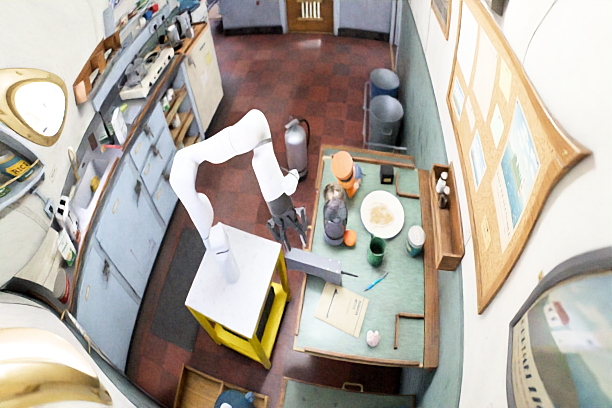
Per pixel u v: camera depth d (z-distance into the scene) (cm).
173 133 254.1
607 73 28.2
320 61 361.9
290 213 88.0
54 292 102.0
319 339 115.8
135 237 188.3
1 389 27.0
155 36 252.2
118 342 161.4
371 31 379.1
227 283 149.7
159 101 227.5
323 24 396.2
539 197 38.7
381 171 151.4
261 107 320.5
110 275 158.8
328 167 164.3
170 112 232.8
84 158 172.4
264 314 173.8
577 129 30.1
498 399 42.2
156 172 210.3
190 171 91.4
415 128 202.7
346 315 119.7
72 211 129.0
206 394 167.3
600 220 27.1
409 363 103.4
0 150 98.4
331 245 138.6
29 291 108.5
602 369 26.3
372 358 106.9
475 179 86.8
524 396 34.2
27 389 26.8
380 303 121.1
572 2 32.7
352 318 118.7
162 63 209.5
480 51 76.6
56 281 106.0
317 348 113.9
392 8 345.7
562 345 29.4
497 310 59.8
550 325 31.3
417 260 129.5
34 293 107.4
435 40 144.0
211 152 84.0
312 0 375.0
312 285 128.9
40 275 99.6
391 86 276.1
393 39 372.7
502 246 61.5
